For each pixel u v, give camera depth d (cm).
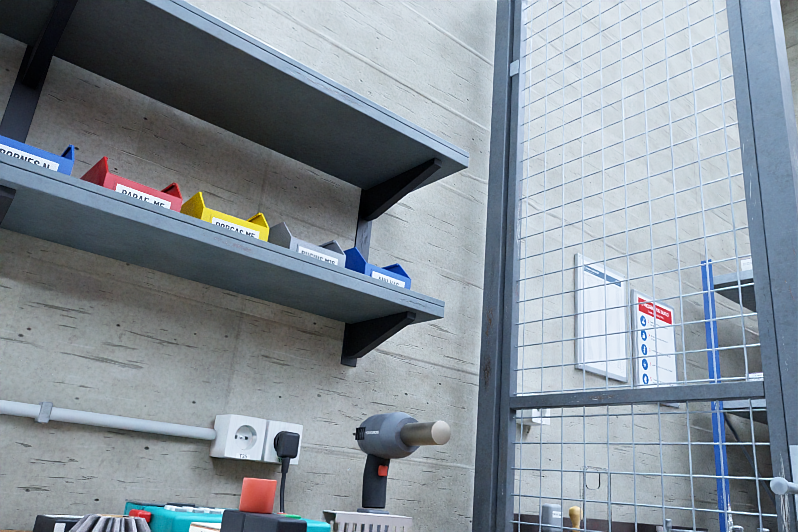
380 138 116.1
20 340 90.7
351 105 107.4
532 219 173.1
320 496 115.8
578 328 174.4
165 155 110.2
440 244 148.6
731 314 239.8
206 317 109.0
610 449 174.4
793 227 99.8
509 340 139.7
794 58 336.7
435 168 121.8
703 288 215.5
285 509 111.0
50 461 90.1
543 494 153.6
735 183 267.9
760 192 106.7
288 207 124.0
